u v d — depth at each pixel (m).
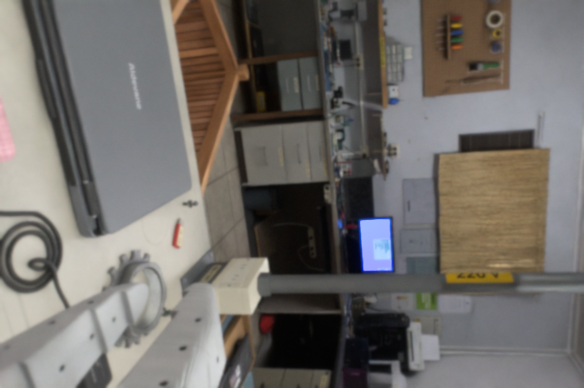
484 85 3.126
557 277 0.619
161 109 0.591
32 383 0.086
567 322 3.512
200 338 0.088
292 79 2.810
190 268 0.714
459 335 3.727
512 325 3.609
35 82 0.414
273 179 3.041
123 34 0.512
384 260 3.563
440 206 3.451
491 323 3.640
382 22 2.951
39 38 0.405
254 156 3.021
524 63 3.055
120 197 0.489
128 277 0.517
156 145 0.573
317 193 3.537
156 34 0.589
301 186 3.547
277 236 3.714
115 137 0.486
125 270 0.524
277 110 3.426
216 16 1.590
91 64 0.452
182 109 0.719
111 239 0.516
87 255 0.473
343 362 2.728
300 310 3.305
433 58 3.142
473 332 3.694
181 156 0.643
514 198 3.246
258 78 3.223
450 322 3.710
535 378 3.342
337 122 3.089
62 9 0.414
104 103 0.470
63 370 0.094
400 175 3.444
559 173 3.211
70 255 0.448
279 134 2.942
